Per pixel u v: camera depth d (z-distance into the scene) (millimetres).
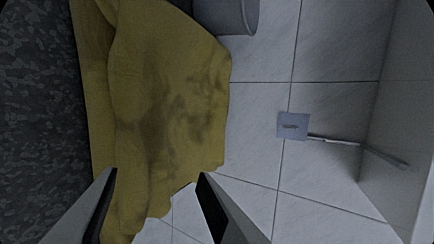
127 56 146
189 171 342
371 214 292
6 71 123
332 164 312
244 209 413
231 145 413
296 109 332
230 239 54
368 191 253
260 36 352
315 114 317
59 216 162
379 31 264
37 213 148
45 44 139
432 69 162
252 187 396
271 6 335
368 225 296
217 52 305
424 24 180
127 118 152
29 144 138
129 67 149
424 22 180
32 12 131
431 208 153
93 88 155
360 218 300
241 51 375
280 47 335
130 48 145
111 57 148
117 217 185
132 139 157
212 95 346
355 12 275
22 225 140
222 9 269
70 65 155
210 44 293
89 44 148
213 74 329
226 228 57
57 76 147
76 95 161
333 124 304
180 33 222
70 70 155
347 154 299
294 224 357
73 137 163
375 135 253
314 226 338
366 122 282
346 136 297
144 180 181
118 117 147
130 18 140
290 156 347
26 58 131
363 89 279
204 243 490
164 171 245
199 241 500
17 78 128
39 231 151
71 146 163
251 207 403
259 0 317
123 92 148
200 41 282
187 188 501
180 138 295
